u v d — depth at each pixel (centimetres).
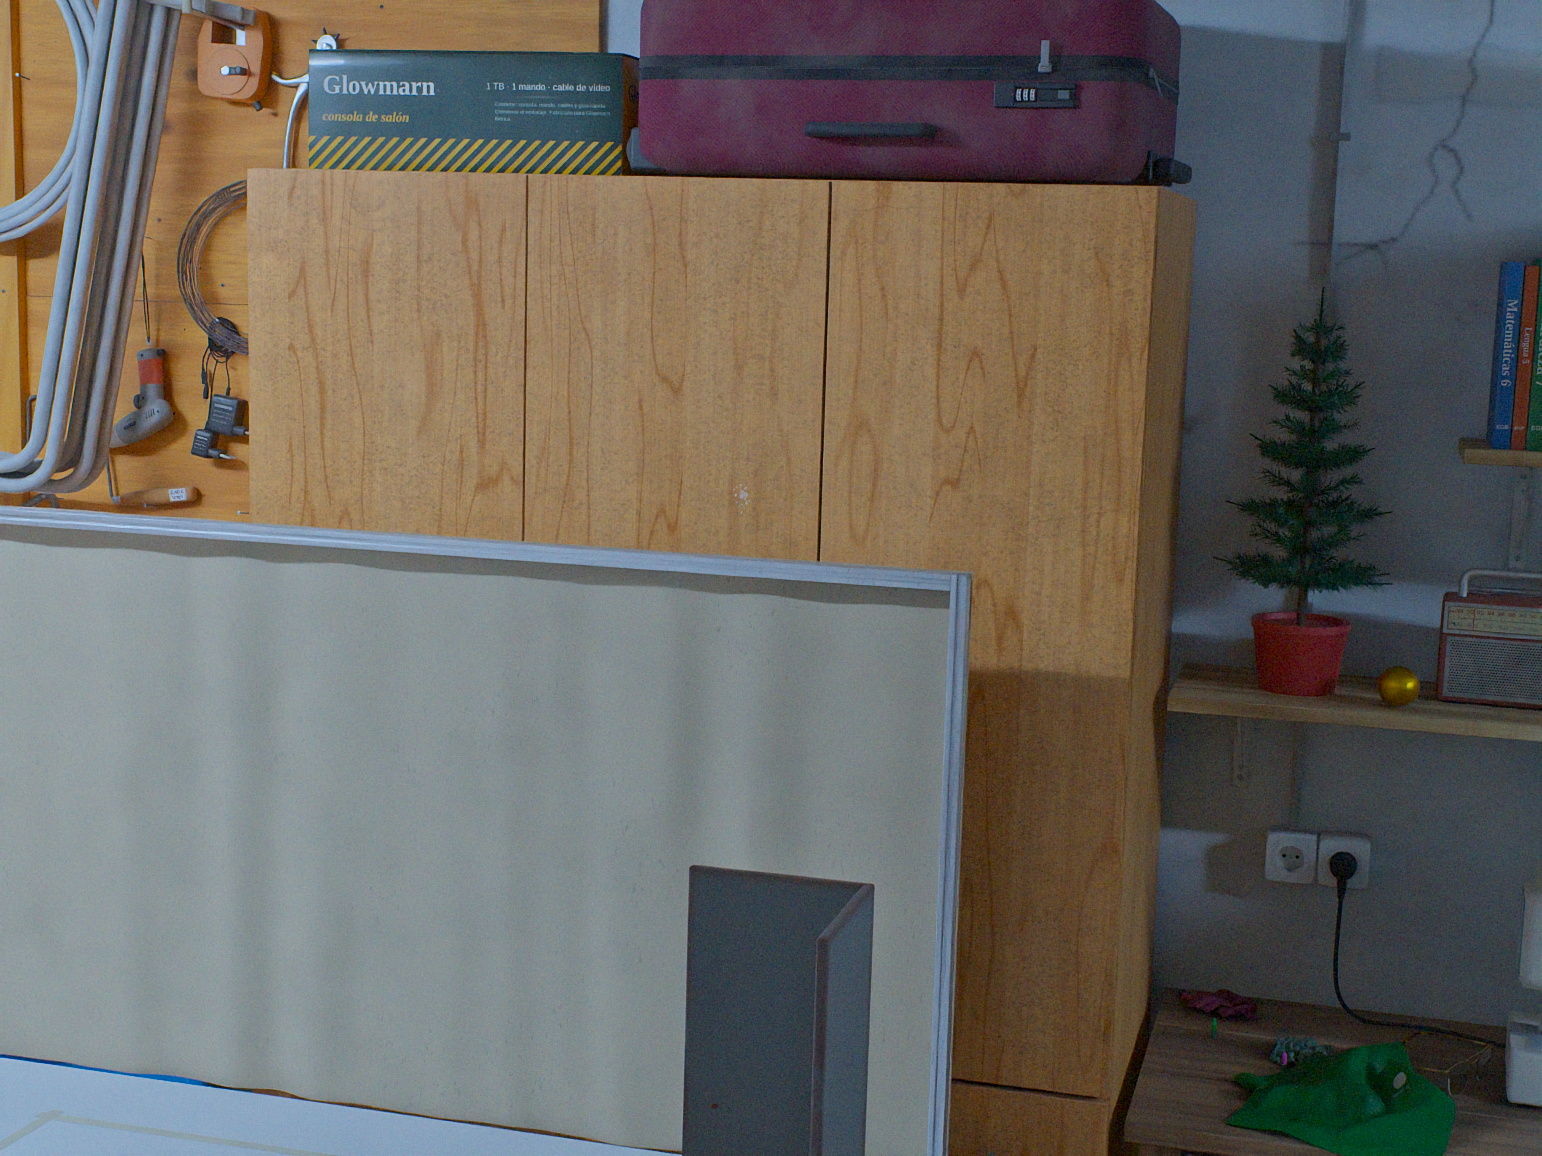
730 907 36.3
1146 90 266.8
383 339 284.4
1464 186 299.8
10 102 353.8
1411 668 310.4
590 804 268.9
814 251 267.3
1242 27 304.8
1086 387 260.6
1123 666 264.0
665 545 277.8
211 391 350.4
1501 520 304.4
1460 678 292.5
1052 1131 274.5
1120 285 257.9
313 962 282.1
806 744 260.2
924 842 257.7
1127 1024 289.8
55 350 336.8
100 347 341.8
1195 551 316.3
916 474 267.7
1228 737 318.7
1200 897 323.1
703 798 264.8
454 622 270.4
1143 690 279.9
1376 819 314.6
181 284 352.7
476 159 292.2
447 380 282.8
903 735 256.3
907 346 265.8
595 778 268.2
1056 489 263.3
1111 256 257.7
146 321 353.3
